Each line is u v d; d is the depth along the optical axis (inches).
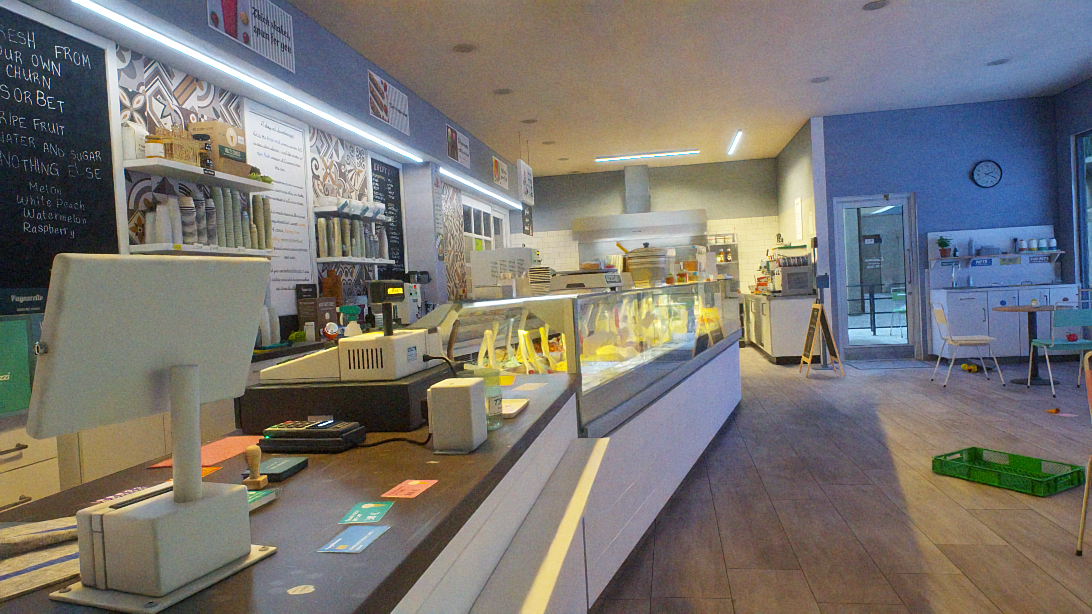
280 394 61.11
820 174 351.80
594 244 490.45
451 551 39.79
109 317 27.01
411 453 51.13
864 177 348.31
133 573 27.98
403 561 30.73
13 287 119.80
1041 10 217.68
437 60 233.68
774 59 252.80
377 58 228.45
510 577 46.92
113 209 142.31
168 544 27.99
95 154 138.49
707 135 382.65
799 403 251.85
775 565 113.68
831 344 315.58
